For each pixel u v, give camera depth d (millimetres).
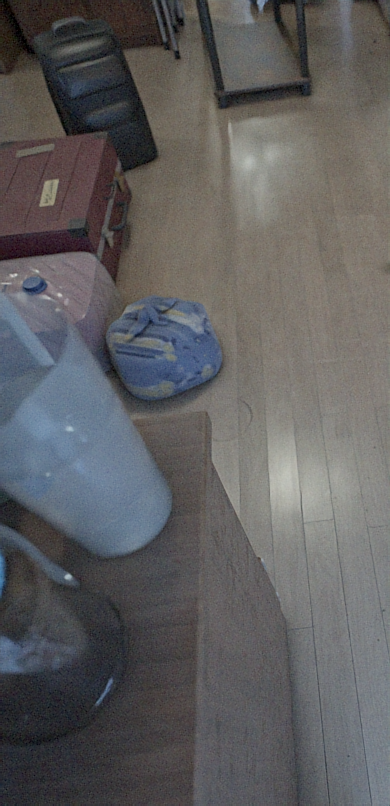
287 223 1865
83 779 315
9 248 1535
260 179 2037
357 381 1436
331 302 1621
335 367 1468
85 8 2641
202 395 1432
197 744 323
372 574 1127
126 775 315
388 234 1803
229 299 1649
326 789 914
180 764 317
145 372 1331
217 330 1573
